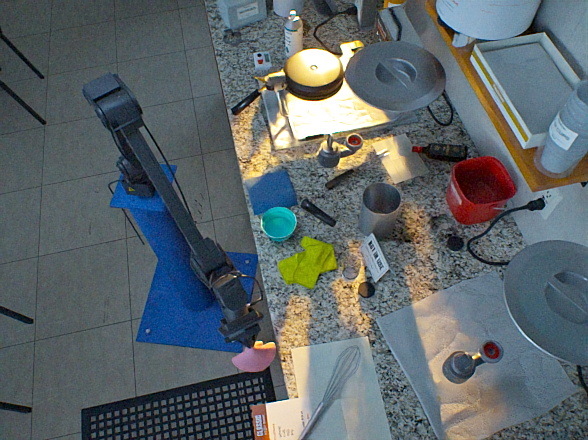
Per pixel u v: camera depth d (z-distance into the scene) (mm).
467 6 1087
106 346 2275
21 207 2688
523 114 1045
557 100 1063
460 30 1142
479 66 1135
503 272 1419
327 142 1452
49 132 2962
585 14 1047
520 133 1030
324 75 1602
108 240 2564
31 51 3348
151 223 1635
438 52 1784
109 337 2296
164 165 1617
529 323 909
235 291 1098
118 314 2354
